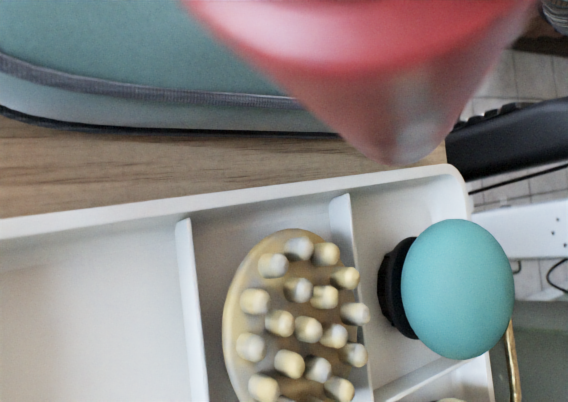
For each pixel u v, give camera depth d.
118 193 0.240
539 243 1.086
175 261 0.250
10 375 0.204
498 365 0.925
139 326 0.236
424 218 0.364
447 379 0.361
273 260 0.231
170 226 0.246
